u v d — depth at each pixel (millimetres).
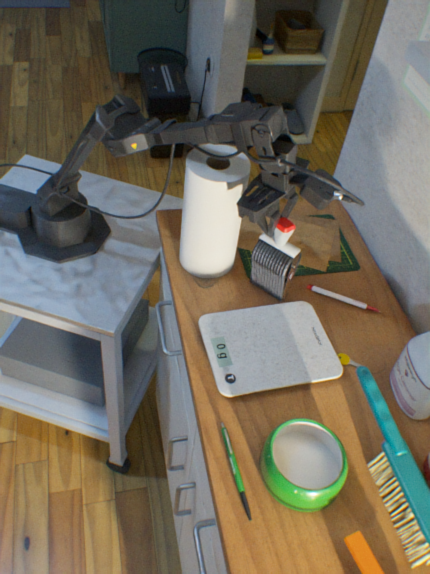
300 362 924
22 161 1474
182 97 2478
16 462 1613
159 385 1567
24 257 1237
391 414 895
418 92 978
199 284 1047
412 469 766
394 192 1081
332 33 2537
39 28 3550
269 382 890
